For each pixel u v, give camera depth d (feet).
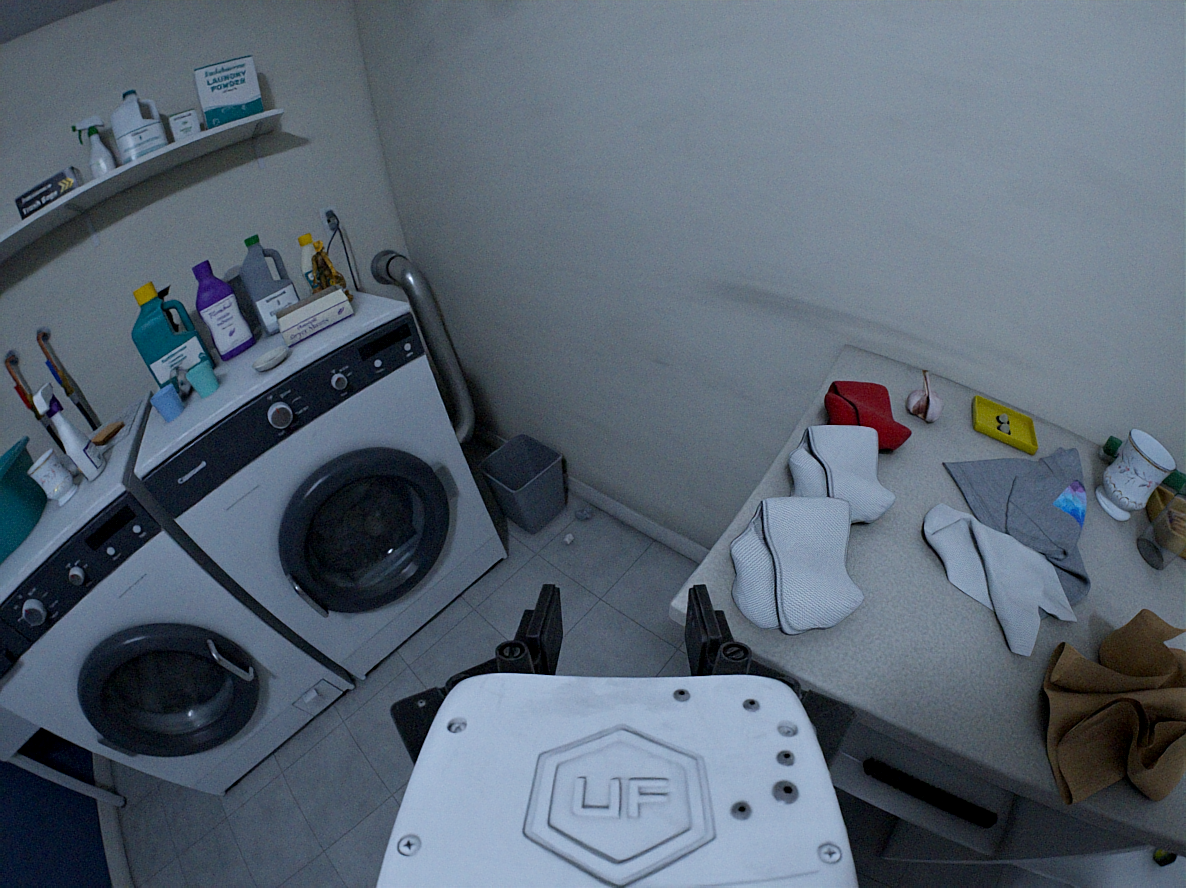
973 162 1.157
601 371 3.846
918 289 1.709
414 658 3.843
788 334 2.424
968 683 0.742
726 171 2.040
